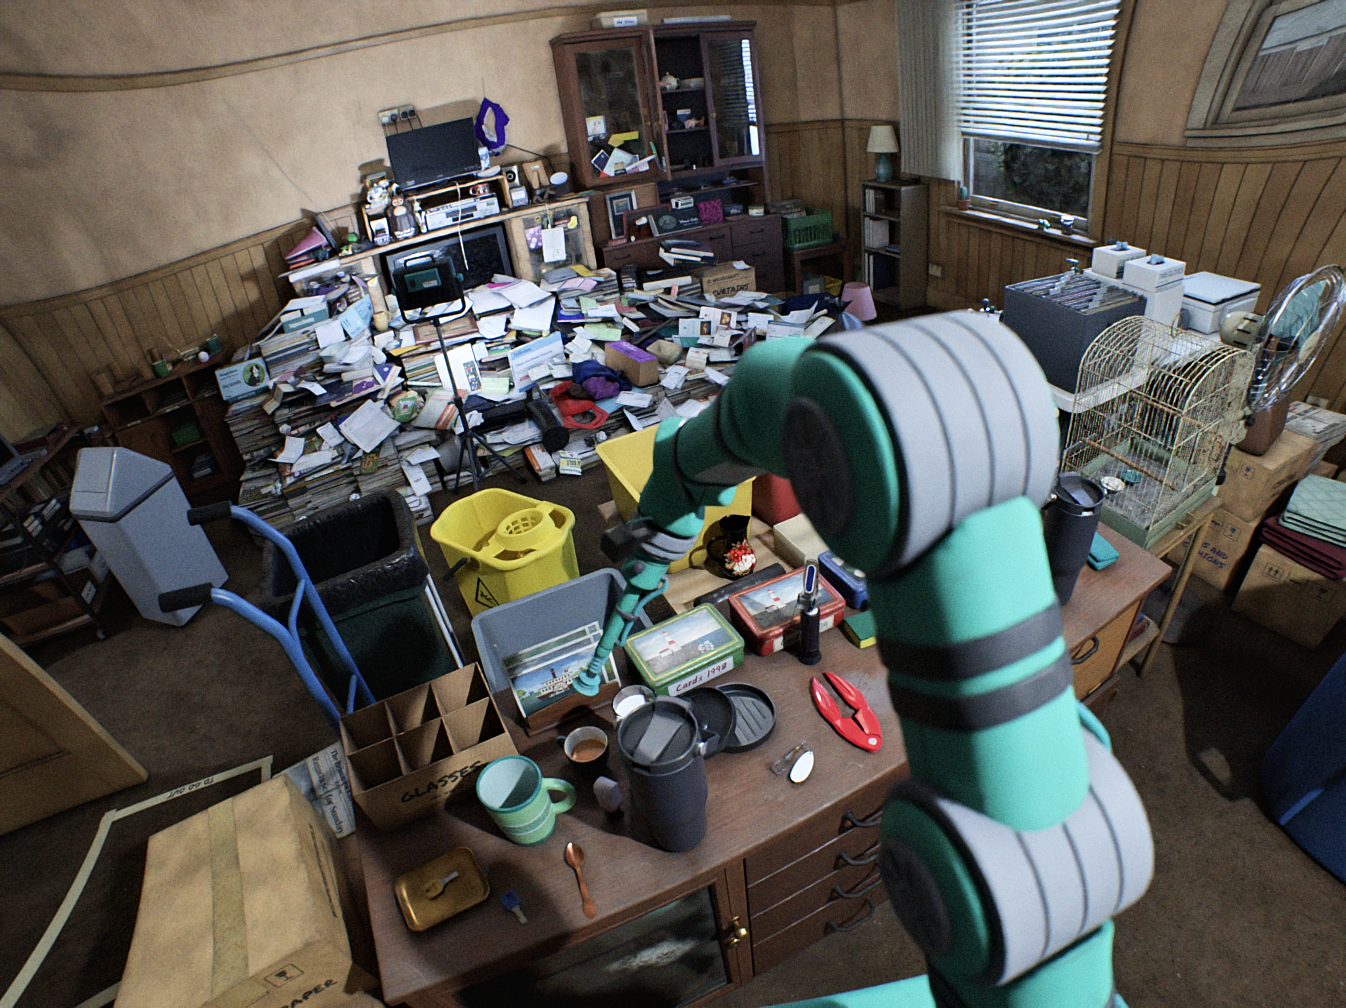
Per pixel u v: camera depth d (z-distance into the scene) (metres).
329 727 2.041
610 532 0.604
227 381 3.204
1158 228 2.885
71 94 2.787
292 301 3.206
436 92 3.576
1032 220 3.646
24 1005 1.356
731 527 1.614
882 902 1.272
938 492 0.234
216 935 0.754
